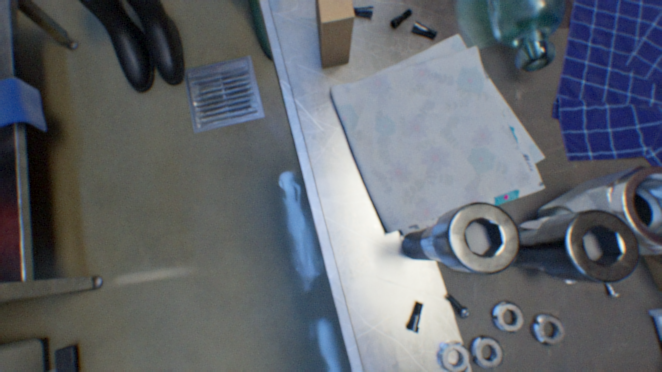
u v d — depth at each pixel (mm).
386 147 327
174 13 1366
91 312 1108
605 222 178
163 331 1095
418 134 331
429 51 348
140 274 1136
